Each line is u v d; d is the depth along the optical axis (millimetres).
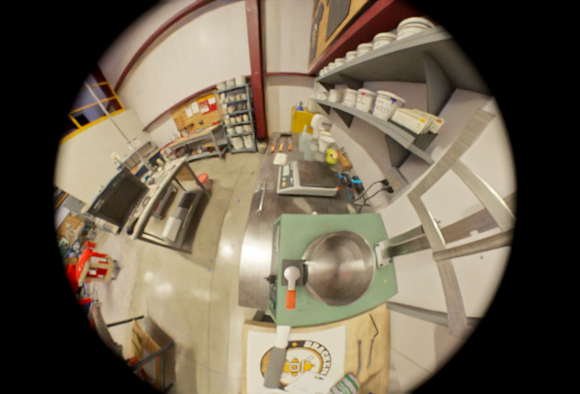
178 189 1731
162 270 700
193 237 1152
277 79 1234
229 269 975
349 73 270
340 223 298
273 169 627
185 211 1193
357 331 135
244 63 873
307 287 179
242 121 1732
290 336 161
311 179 467
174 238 879
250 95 1509
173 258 878
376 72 149
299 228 292
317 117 970
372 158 467
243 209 1490
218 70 873
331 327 171
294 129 1366
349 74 283
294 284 149
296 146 814
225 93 1348
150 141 1495
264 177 585
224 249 1123
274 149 764
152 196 507
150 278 531
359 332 130
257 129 2069
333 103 467
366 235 266
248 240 382
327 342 130
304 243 266
